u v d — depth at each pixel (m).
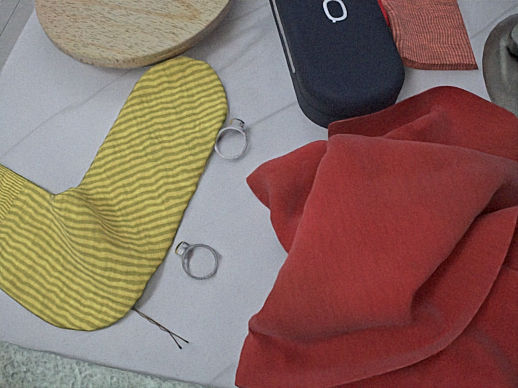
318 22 0.329
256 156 0.340
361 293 0.268
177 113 0.346
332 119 0.329
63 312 0.304
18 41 0.375
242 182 0.334
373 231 0.285
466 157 0.299
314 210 0.289
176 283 0.314
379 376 0.279
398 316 0.264
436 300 0.291
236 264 0.317
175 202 0.326
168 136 0.340
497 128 0.338
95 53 0.336
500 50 0.351
